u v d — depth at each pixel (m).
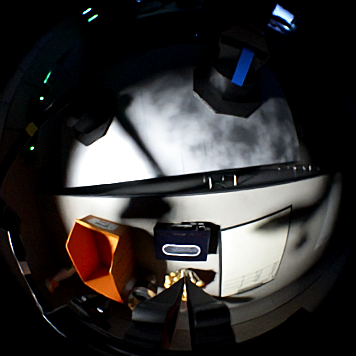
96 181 0.305
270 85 0.225
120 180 0.294
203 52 0.244
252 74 0.155
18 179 0.213
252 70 0.144
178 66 0.258
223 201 0.222
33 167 0.283
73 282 0.291
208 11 0.192
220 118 0.256
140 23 0.433
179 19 0.436
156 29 0.552
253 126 0.246
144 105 0.276
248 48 0.105
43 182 0.415
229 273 0.222
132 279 0.218
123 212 0.249
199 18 0.585
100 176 0.302
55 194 0.291
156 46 0.803
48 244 0.343
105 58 0.776
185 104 0.264
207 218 0.227
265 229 0.208
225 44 0.113
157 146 0.277
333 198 0.157
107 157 0.296
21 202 0.219
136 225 0.247
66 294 0.185
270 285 0.210
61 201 0.284
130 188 0.480
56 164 0.535
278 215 0.202
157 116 0.273
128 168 0.289
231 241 0.219
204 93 0.247
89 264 0.216
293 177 0.302
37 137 0.270
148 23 0.454
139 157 0.284
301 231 0.193
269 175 0.457
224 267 0.223
